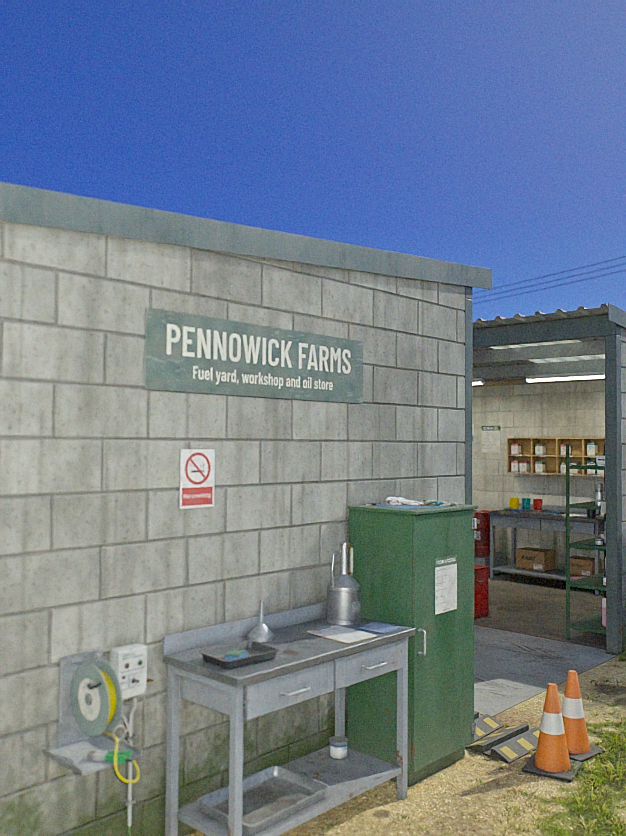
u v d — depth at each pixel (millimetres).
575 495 10150
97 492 3241
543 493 10456
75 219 3153
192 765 3567
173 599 3506
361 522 4300
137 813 3347
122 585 3313
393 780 4121
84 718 3012
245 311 3856
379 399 4624
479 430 11158
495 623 7762
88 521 3201
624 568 6769
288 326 4075
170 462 3508
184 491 3558
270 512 3956
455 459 5212
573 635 7300
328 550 4271
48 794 3052
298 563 4098
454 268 5197
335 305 4351
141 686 3285
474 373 10059
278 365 4009
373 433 4577
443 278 5099
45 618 3056
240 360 3819
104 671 3031
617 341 6744
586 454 9954
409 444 4836
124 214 3323
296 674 3347
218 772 3686
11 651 2953
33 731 3012
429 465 4990
